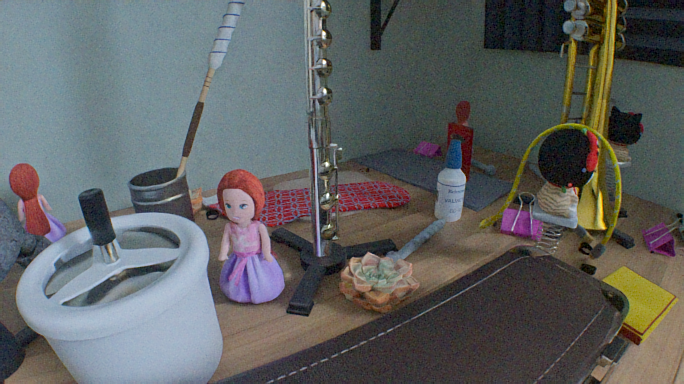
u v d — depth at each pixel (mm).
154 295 149
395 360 157
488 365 148
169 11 424
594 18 323
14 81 334
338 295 290
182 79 470
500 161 657
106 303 143
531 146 286
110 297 159
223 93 512
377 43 620
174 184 261
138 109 448
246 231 263
